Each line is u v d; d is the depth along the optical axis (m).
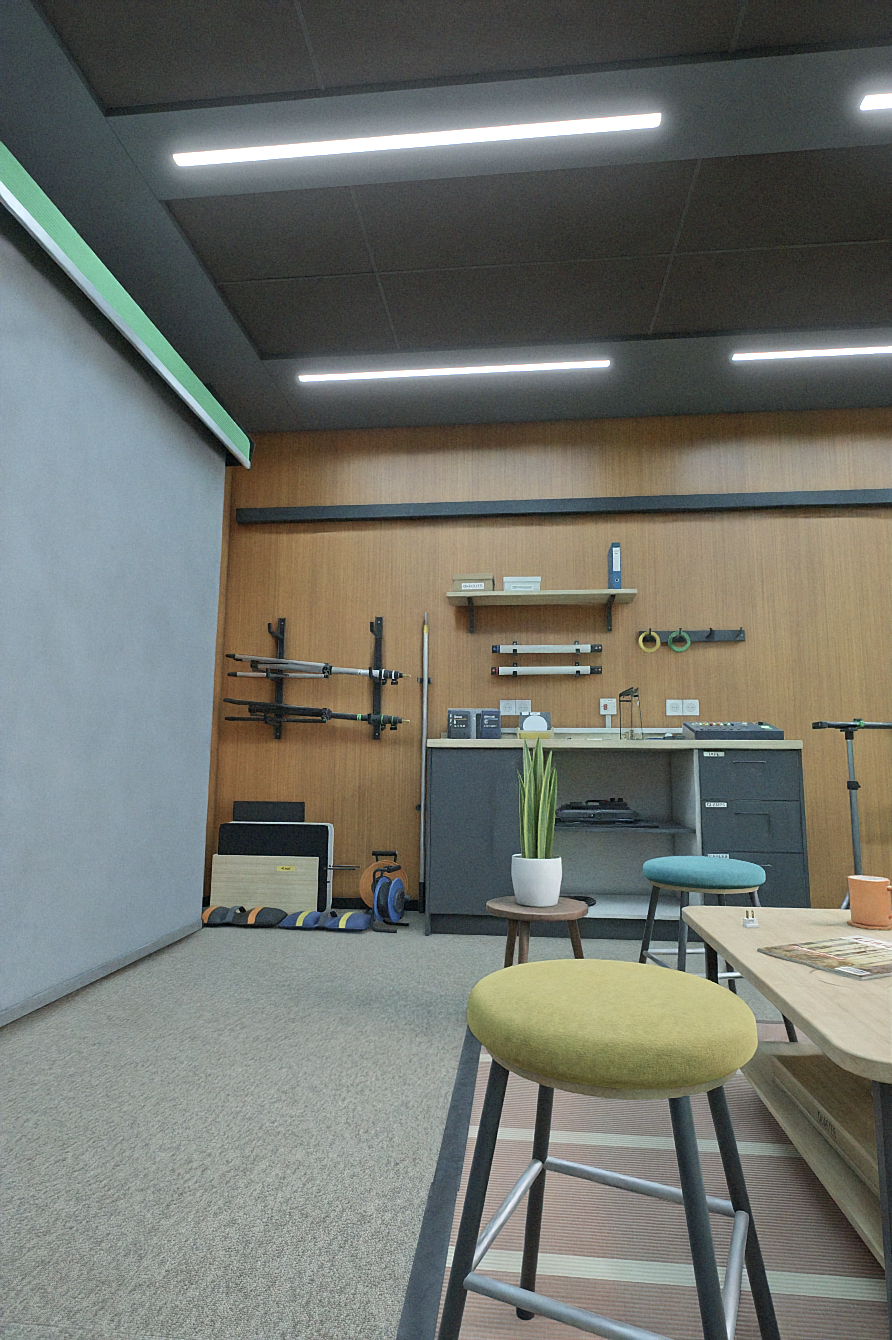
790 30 2.029
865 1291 1.067
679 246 2.867
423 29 2.034
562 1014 0.766
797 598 3.961
